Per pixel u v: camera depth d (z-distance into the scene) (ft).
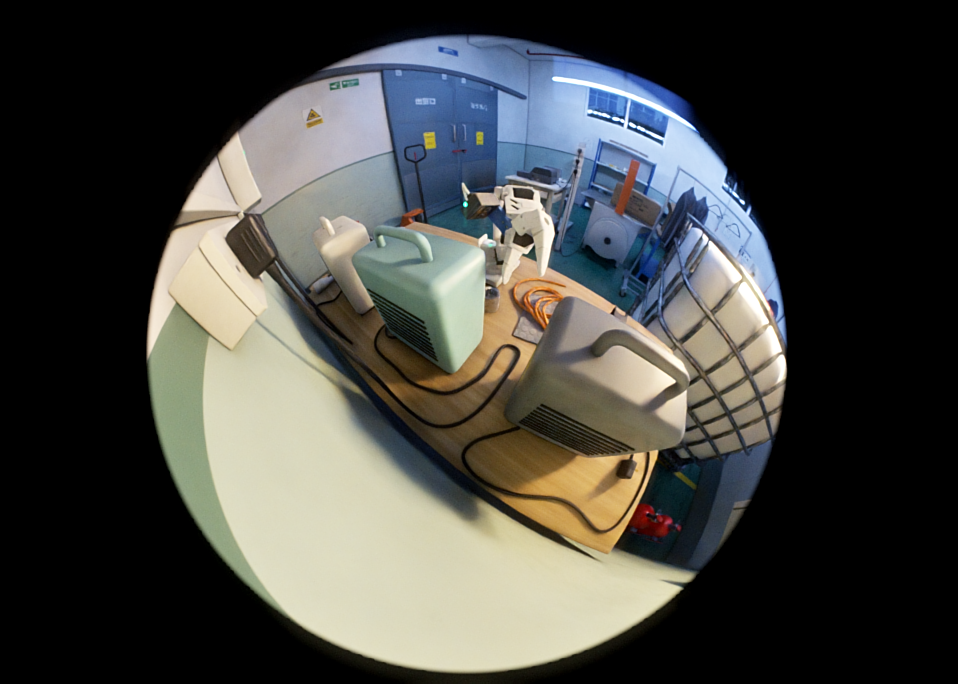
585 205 9.695
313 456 0.245
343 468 0.298
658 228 4.263
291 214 3.598
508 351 1.406
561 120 5.800
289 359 0.469
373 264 0.758
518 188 0.784
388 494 0.345
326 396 0.558
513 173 10.757
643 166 5.046
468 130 5.634
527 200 0.773
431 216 8.417
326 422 0.406
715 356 1.168
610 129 4.353
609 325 0.543
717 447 1.275
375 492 0.312
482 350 1.417
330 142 2.731
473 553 0.297
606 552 0.622
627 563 0.665
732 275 0.625
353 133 3.003
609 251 5.386
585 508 0.836
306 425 0.305
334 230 1.058
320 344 1.220
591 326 0.542
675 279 1.742
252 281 0.211
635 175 2.857
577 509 0.828
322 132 2.207
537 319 1.499
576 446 0.830
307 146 2.261
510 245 0.859
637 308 3.644
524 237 0.820
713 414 1.354
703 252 0.938
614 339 0.409
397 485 0.425
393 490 0.382
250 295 0.185
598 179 8.246
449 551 0.261
